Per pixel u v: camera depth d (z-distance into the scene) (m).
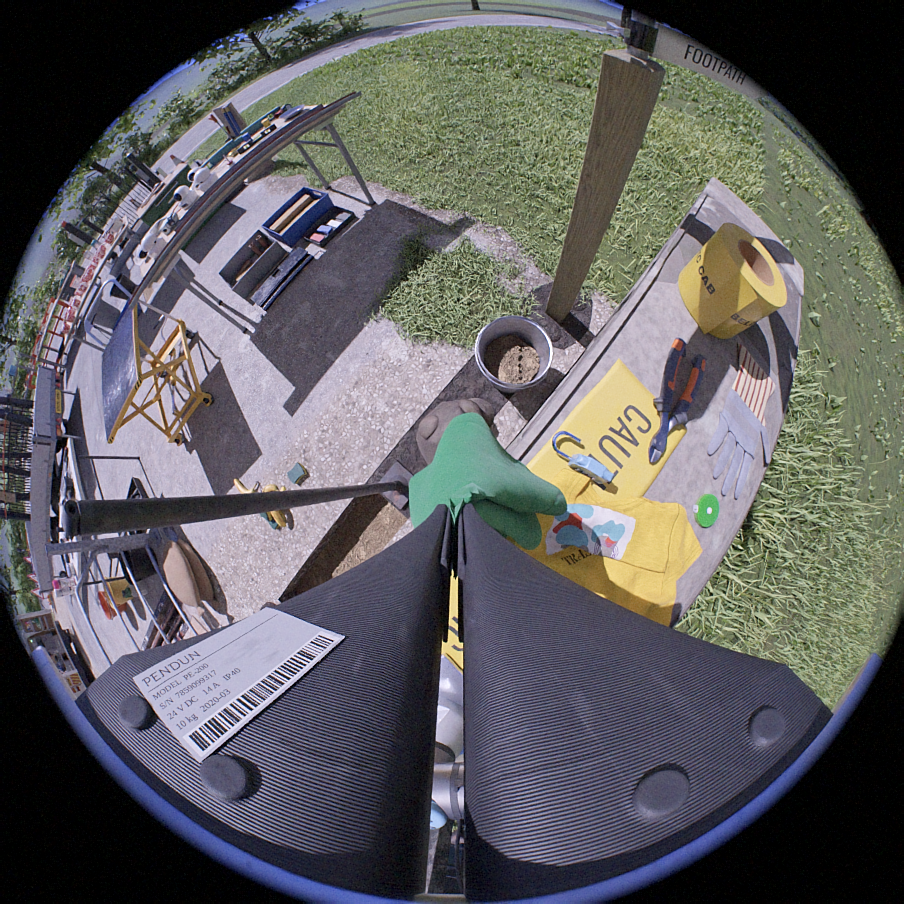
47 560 1.072
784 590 0.620
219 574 1.415
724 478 0.368
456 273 1.416
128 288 1.664
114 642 1.526
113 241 0.877
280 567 1.385
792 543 0.629
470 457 0.168
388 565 0.050
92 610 1.600
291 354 1.457
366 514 1.518
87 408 1.732
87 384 1.773
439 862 0.371
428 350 1.397
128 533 1.523
